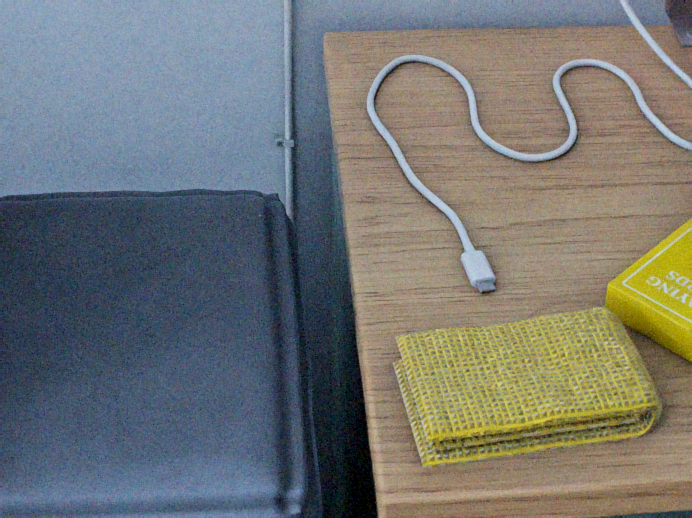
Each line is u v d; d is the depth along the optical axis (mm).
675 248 729
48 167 999
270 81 970
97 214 806
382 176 806
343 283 921
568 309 721
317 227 1050
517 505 632
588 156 824
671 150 830
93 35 937
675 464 639
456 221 767
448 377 654
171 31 940
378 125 838
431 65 897
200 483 655
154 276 762
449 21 952
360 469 834
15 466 660
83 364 710
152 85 965
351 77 885
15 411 685
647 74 894
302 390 725
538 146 831
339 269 958
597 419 648
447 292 730
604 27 938
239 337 728
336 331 1025
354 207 784
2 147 985
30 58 943
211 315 741
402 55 906
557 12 954
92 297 750
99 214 807
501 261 749
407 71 891
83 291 753
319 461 1204
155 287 756
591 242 763
